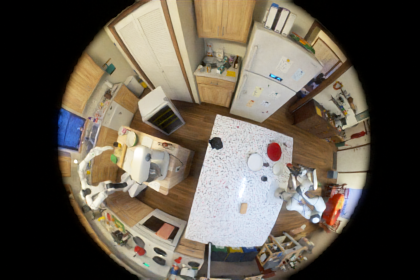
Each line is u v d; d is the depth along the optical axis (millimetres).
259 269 497
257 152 1107
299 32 359
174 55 868
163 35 555
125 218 745
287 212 1454
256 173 1047
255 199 969
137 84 1858
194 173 1714
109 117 1187
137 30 379
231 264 741
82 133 729
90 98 761
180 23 420
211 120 1959
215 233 852
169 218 1284
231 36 691
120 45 465
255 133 1162
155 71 1162
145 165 573
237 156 1096
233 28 579
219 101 1759
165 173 820
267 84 890
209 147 1118
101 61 612
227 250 1007
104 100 1122
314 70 410
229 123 1189
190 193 1620
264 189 997
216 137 1126
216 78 1203
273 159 1070
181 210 1523
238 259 803
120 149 851
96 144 946
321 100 1111
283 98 981
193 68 1120
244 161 1082
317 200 399
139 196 1537
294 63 488
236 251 914
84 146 797
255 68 748
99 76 690
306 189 525
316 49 1011
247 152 1107
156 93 1146
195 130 1907
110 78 1099
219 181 1028
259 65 695
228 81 1191
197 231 856
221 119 1200
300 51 349
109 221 568
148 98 1129
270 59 580
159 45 690
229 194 991
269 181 1019
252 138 1147
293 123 1917
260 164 1059
